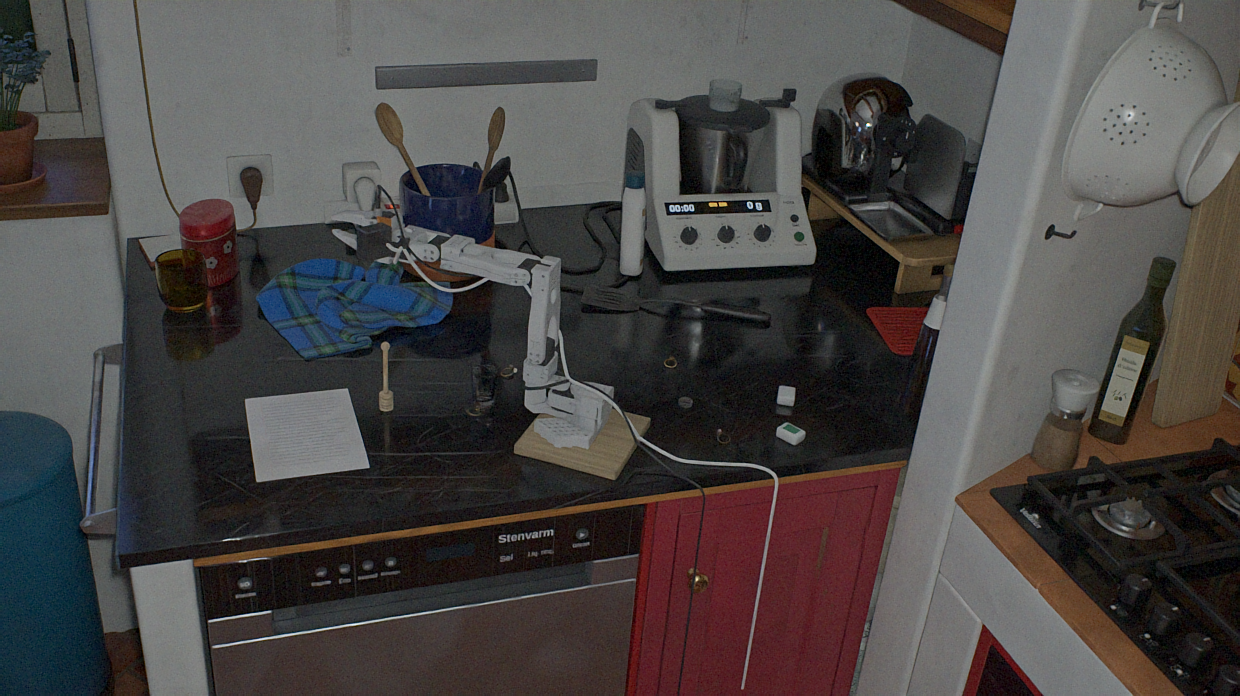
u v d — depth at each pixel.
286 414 1.744
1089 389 1.695
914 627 1.838
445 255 1.649
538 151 2.423
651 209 2.273
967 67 2.420
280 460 1.645
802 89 2.573
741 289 2.211
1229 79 1.711
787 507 1.794
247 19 2.102
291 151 2.243
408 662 1.706
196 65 2.108
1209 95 1.406
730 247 2.243
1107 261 1.699
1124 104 1.402
